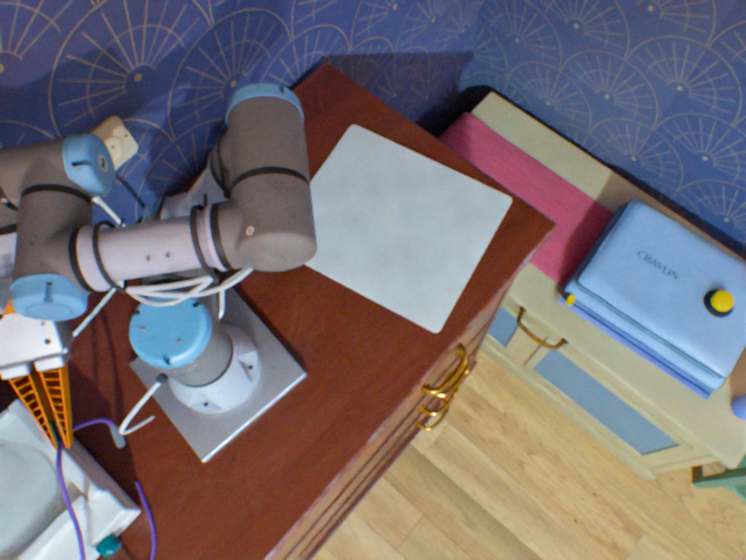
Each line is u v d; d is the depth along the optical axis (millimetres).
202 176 631
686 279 1320
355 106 1039
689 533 1685
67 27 674
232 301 895
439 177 979
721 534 1682
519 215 956
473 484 1747
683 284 1317
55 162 564
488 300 905
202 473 822
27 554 710
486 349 1845
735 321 1286
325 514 1191
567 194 1516
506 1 1414
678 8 1130
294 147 554
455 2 1370
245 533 793
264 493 811
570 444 1781
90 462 803
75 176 568
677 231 1368
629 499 1721
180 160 975
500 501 1728
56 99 723
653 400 1327
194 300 677
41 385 658
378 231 946
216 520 800
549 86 1525
